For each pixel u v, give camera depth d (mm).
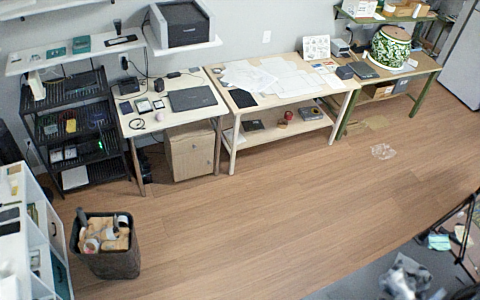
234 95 2387
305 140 3241
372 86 3366
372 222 2642
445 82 4216
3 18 1473
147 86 2370
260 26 2582
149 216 2509
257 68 2666
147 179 2741
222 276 2236
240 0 2330
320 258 2389
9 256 1392
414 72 2956
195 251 2349
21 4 1561
